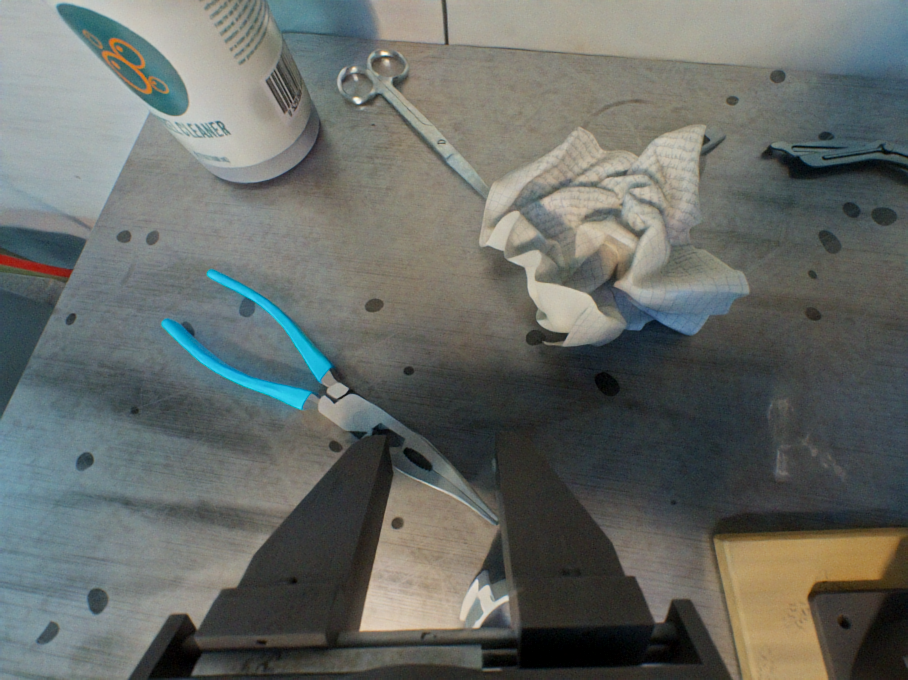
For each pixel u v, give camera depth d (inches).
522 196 8.79
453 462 7.50
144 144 10.08
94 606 6.97
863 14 9.74
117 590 7.03
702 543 6.95
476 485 7.36
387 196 9.36
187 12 6.06
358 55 10.77
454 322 8.35
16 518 7.45
